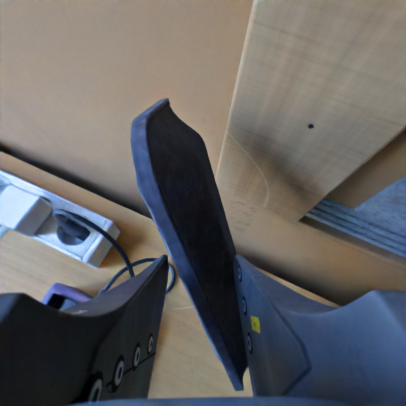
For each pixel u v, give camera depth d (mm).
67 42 185
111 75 194
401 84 108
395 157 152
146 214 467
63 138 331
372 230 215
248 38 116
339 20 98
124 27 154
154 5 136
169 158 106
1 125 384
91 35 170
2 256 333
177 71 165
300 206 213
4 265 329
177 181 106
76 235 303
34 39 198
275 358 76
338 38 103
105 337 60
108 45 171
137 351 86
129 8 143
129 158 300
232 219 326
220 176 225
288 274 419
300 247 312
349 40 102
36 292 319
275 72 124
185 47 148
